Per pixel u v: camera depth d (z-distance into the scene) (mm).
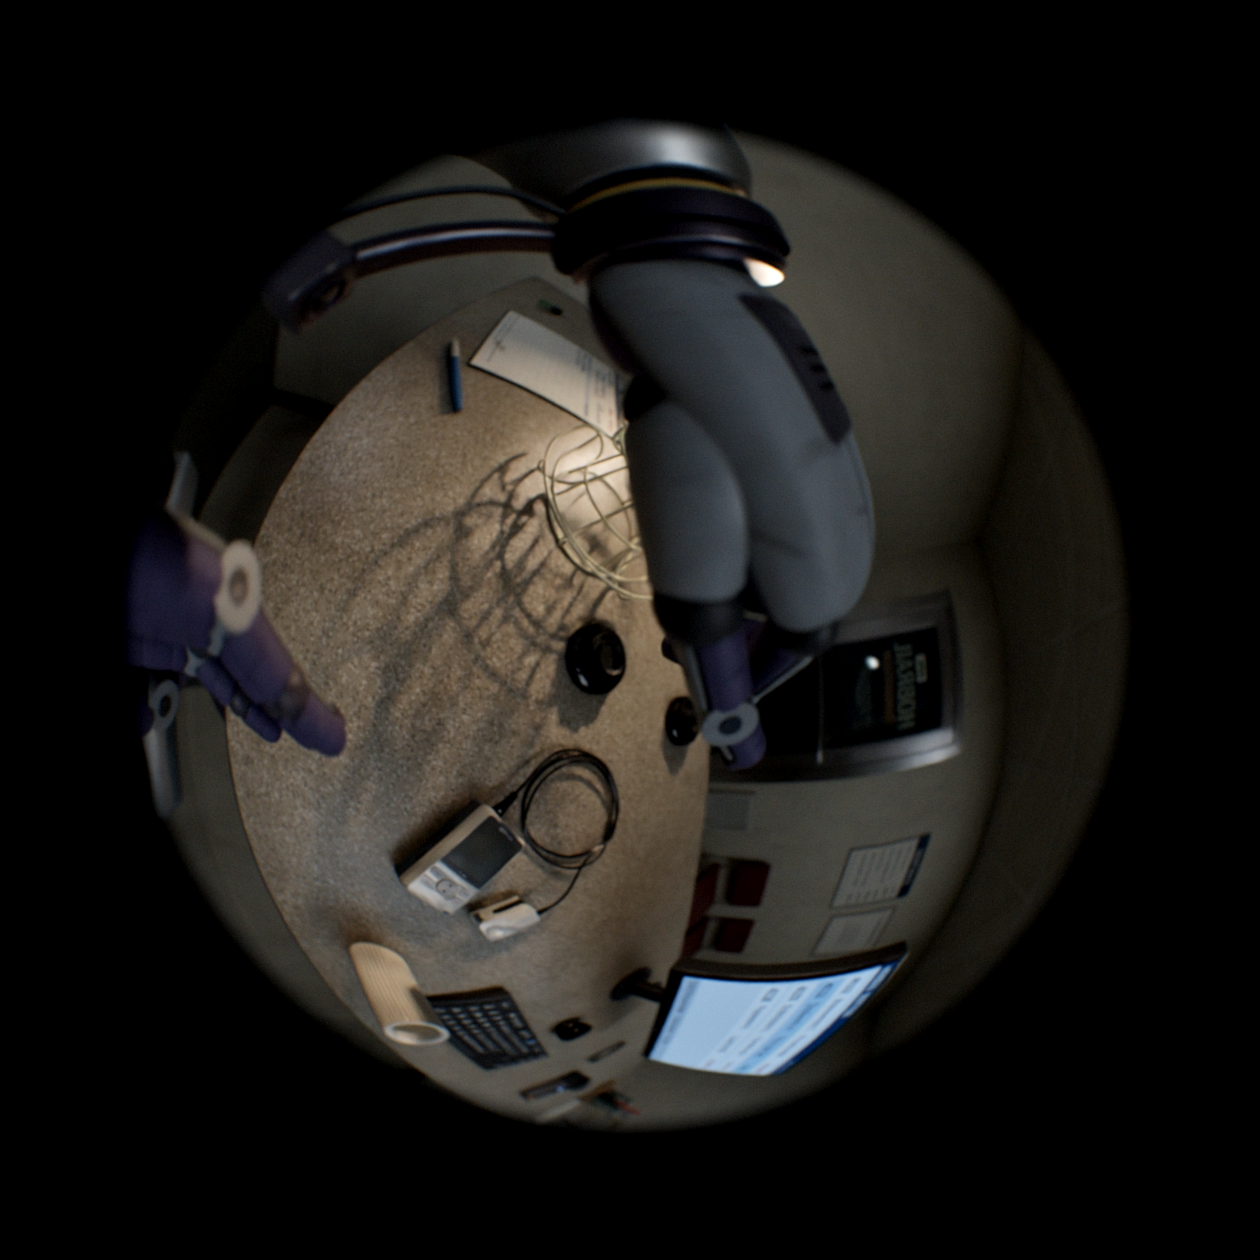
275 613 93
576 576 342
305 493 108
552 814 263
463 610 235
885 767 1171
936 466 647
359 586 161
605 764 327
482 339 240
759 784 1691
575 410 372
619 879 306
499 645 258
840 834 1204
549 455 330
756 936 1146
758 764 1742
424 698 196
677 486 55
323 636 132
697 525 58
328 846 79
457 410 224
